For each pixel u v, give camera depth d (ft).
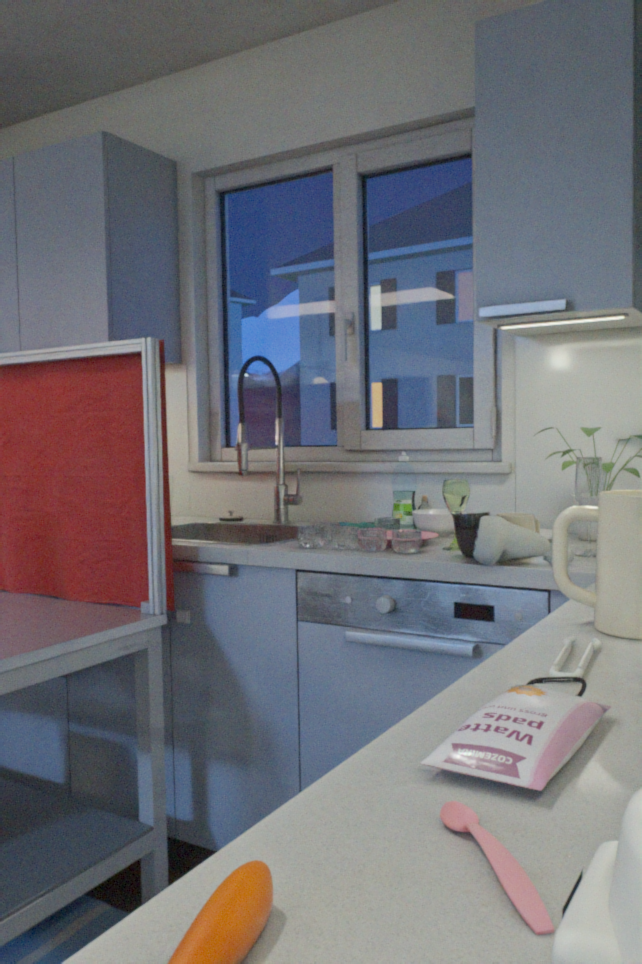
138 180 8.736
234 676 6.683
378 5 7.841
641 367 6.821
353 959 1.350
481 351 7.693
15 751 8.175
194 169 9.142
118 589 6.961
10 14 7.892
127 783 7.388
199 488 9.344
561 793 1.962
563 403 7.169
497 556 5.324
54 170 8.662
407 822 1.827
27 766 8.093
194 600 6.857
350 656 6.104
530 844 1.720
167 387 9.504
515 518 5.706
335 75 8.163
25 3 7.700
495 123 6.198
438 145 7.795
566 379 7.144
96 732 7.558
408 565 5.759
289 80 8.441
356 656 6.077
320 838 1.761
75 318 8.628
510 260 6.199
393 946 1.382
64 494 7.116
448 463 7.681
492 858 1.581
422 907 1.496
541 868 1.624
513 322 6.456
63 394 7.069
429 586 5.739
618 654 3.193
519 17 6.059
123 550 6.885
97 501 6.982
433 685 5.766
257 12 7.932
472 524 5.754
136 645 6.306
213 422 9.478
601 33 5.771
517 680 2.876
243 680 6.637
